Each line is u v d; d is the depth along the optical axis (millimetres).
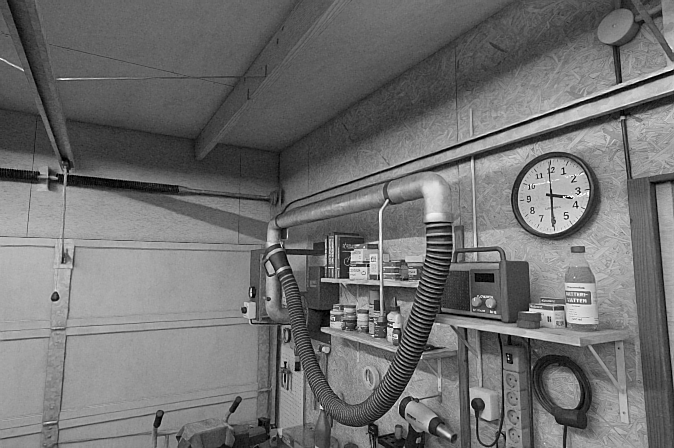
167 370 2547
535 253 1233
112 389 2392
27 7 847
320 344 2311
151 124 2514
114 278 2452
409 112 1789
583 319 969
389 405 1338
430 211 1167
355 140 2166
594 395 1068
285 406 2696
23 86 1999
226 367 2727
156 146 2672
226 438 1871
